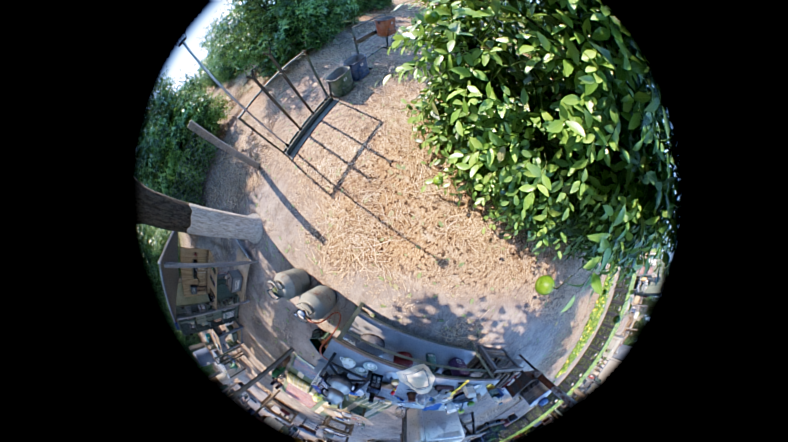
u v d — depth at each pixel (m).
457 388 0.485
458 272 1.460
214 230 0.774
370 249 1.525
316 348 1.049
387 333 1.103
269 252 1.469
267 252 1.467
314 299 1.033
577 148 0.429
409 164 1.735
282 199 1.648
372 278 1.448
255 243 1.481
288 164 1.770
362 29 2.881
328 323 1.279
